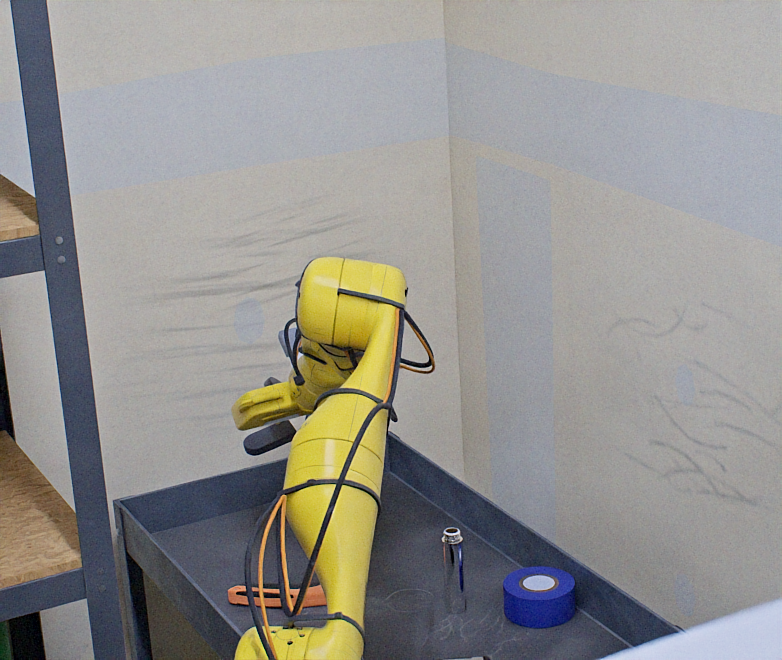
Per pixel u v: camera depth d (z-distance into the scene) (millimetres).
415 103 2481
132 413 2397
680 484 2152
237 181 2378
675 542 2189
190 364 2420
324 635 1429
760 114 1862
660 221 2076
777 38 1812
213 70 2316
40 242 1773
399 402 2609
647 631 1984
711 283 2007
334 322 1663
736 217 1937
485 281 2512
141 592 2421
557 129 2246
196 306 2400
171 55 2282
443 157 2529
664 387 2141
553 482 2448
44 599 1886
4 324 2271
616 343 2222
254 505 2466
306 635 1433
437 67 2482
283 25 2348
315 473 1528
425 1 2444
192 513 2420
